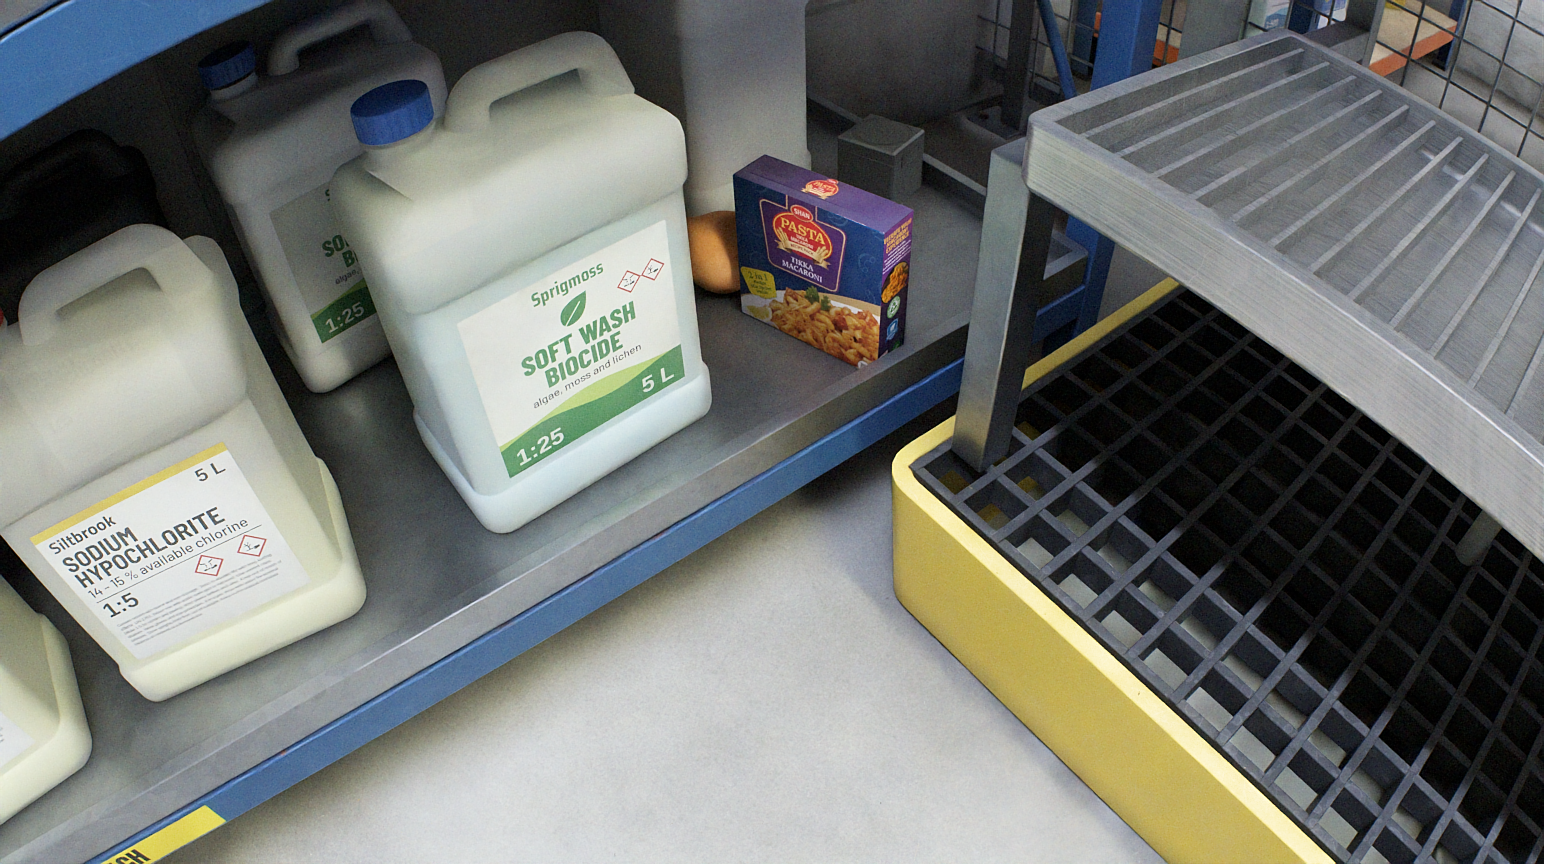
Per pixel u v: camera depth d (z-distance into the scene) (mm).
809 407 635
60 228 479
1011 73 1207
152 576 440
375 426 668
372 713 526
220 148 527
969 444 624
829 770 640
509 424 540
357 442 657
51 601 551
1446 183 459
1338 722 488
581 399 569
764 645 715
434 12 758
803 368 694
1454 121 452
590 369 560
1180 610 547
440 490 622
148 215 524
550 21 841
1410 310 328
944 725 661
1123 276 1025
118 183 510
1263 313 351
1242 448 669
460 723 669
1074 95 702
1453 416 287
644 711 677
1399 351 299
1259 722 499
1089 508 619
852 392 651
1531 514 268
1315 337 333
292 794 619
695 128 753
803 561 769
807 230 632
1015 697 641
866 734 659
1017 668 616
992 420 594
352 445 655
